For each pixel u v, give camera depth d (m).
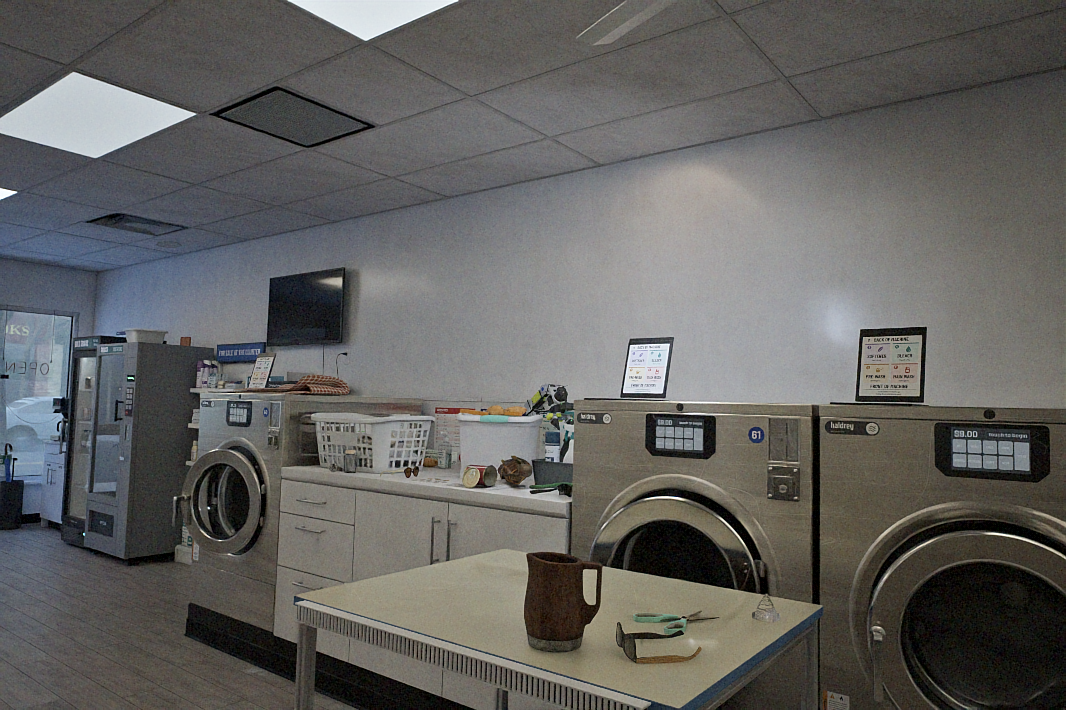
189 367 6.349
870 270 3.289
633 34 2.726
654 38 2.746
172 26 2.757
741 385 3.618
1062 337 2.843
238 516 4.357
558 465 3.100
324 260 5.763
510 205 4.621
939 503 1.964
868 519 2.068
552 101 3.343
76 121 3.733
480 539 2.924
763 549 2.240
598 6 2.542
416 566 3.133
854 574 2.081
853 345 3.311
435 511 3.087
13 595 5.005
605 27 2.023
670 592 1.956
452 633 1.557
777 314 3.533
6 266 7.666
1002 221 2.992
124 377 6.109
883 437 2.059
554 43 2.809
